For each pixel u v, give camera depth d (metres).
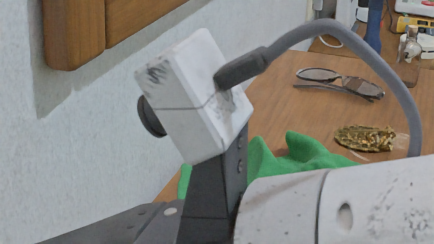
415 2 1.867
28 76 0.446
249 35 1.022
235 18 0.929
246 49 1.018
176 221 0.264
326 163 0.693
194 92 0.196
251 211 0.211
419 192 0.189
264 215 0.207
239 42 0.972
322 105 0.934
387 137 0.802
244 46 1.003
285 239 0.198
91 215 0.580
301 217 0.200
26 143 0.457
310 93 0.976
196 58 0.206
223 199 0.212
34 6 0.438
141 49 0.629
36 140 0.470
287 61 1.110
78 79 0.517
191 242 0.225
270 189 0.217
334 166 0.690
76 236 0.293
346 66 1.099
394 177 0.199
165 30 0.680
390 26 1.712
